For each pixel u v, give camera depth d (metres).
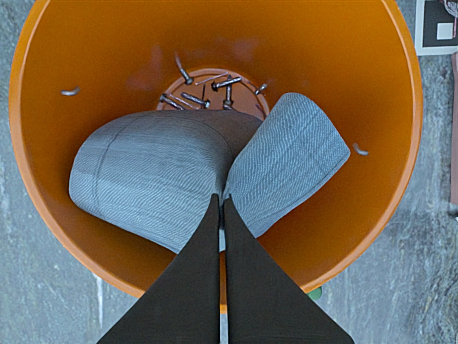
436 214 0.508
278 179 0.178
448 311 0.530
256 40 0.346
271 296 0.090
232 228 0.126
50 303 0.492
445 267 0.520
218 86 0.448
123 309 0.500
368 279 0.516
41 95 0.210
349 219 0.238
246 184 0.170
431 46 0.474
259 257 0.108
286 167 0.178
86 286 0.492
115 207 0.209
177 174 0.189
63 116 0.238
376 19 0.207
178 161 0.194
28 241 0.479
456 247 0.517
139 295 0.209
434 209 0.507
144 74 0.367
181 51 0.382
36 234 0.478
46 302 0.492
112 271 0.209
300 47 0.304
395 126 0.221
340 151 0.192
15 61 0.188
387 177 0.221
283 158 0.176
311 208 0.290
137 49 0.311
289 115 0.180
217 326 0.085
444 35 0.473
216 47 0.391
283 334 0.078
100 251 0.217
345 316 0.521
